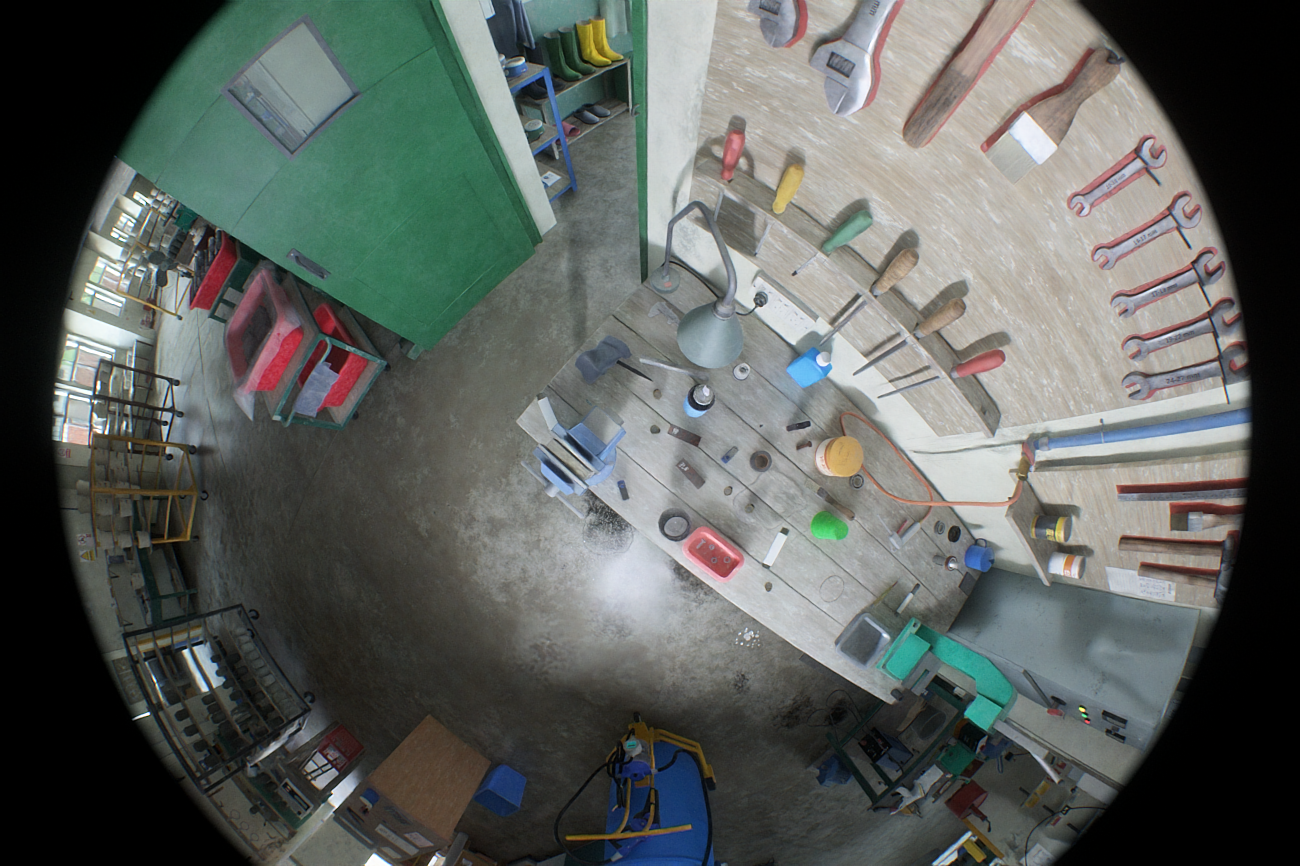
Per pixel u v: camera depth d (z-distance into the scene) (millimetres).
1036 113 94
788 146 393
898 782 781
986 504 474
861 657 809
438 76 612
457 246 1356
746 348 940
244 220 435
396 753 994
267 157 372
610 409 825
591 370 872
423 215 1067
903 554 859
